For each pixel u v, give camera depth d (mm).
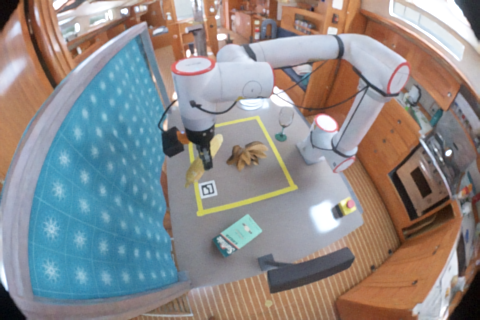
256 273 516
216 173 779
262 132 924
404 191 1079
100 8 1108
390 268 713
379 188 1347
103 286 166
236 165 793
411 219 895
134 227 369
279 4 2747
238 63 271
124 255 286
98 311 89
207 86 259
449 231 334
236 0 4404
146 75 735
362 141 1519
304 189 713
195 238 602
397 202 1088
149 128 693
